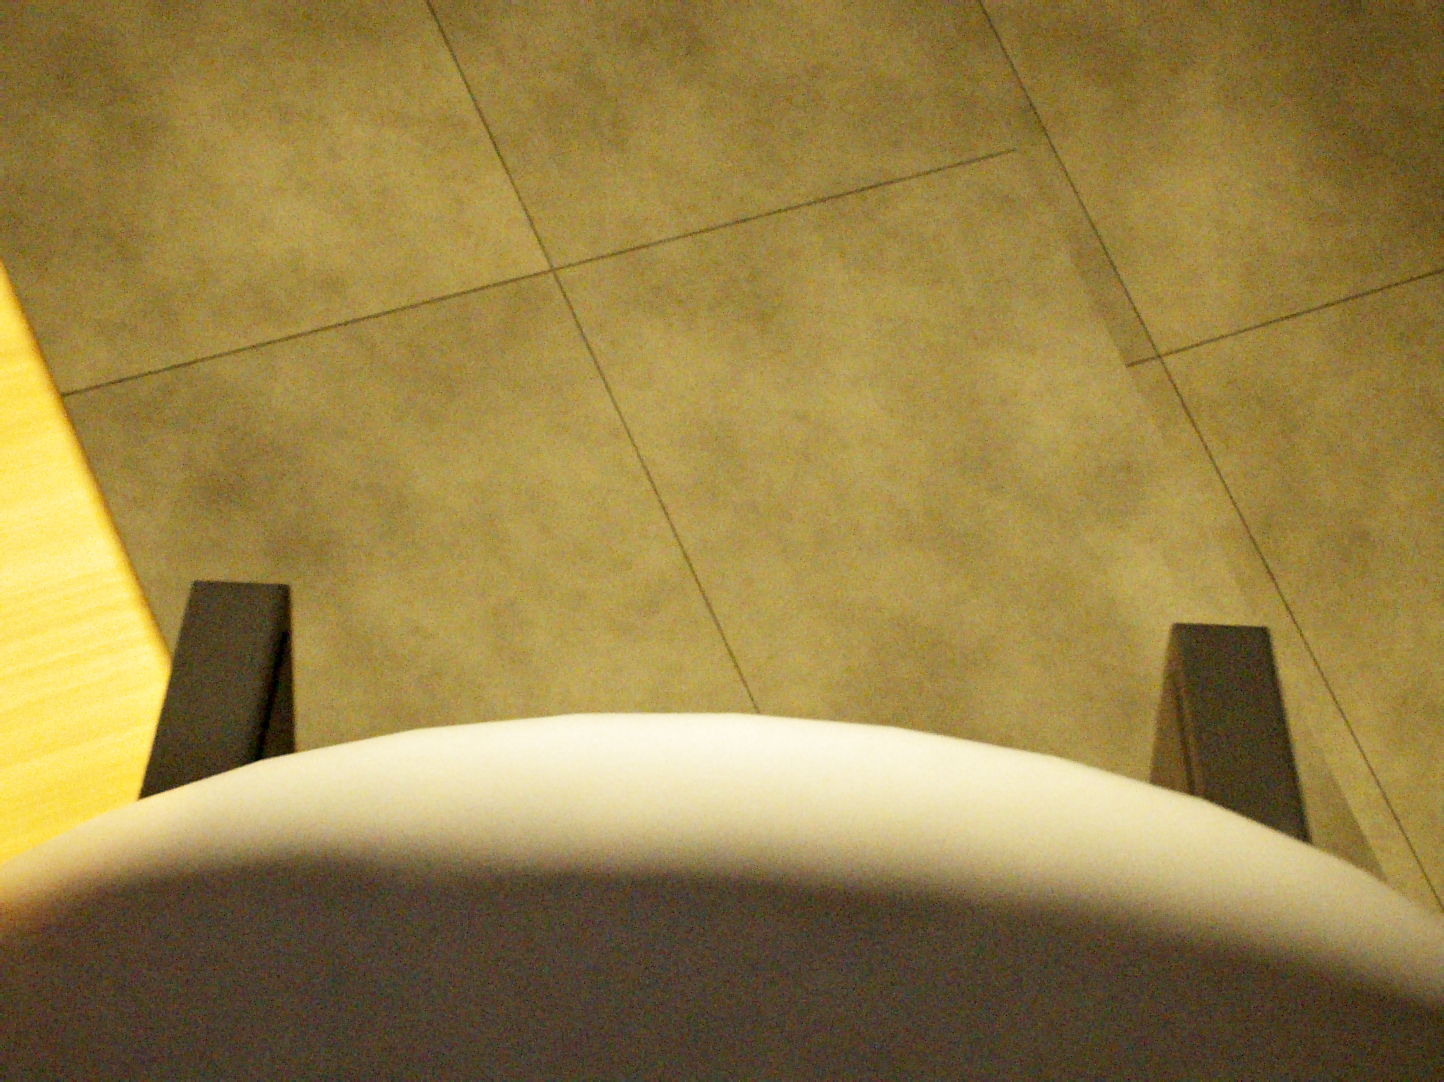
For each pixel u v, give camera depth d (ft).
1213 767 0.470
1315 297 4.129
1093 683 3.790
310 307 3.619
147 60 3.666
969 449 3.855
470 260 3.714
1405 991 0.381
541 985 0.350
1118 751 3.767
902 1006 0.350
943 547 3.790
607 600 3.608
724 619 3.651
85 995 0.365
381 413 3.599
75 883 0.387
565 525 3.626
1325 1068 0.360
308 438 3.556
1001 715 3.730
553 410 3.677
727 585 3.669
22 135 3.576
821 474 3.769
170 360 3.534
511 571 3.580
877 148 3.978
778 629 3.670
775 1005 0.348
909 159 3.988
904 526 3.782
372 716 3.456
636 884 0.363
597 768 0.384
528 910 0.360
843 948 0.356
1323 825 3.827
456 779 0.385
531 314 3.715
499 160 3.779
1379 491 4.045
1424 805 3.888
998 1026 0.349
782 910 0.360
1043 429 3.904
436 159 3.750
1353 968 0.379
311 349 3.599
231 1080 0.346
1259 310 4.089
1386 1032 0.371
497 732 0.397
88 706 0.738
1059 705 3.762
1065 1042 0.350
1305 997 0.369
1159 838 0.387
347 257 3.659
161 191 3.609
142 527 3.448
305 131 3.703
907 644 3.722
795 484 3.752
